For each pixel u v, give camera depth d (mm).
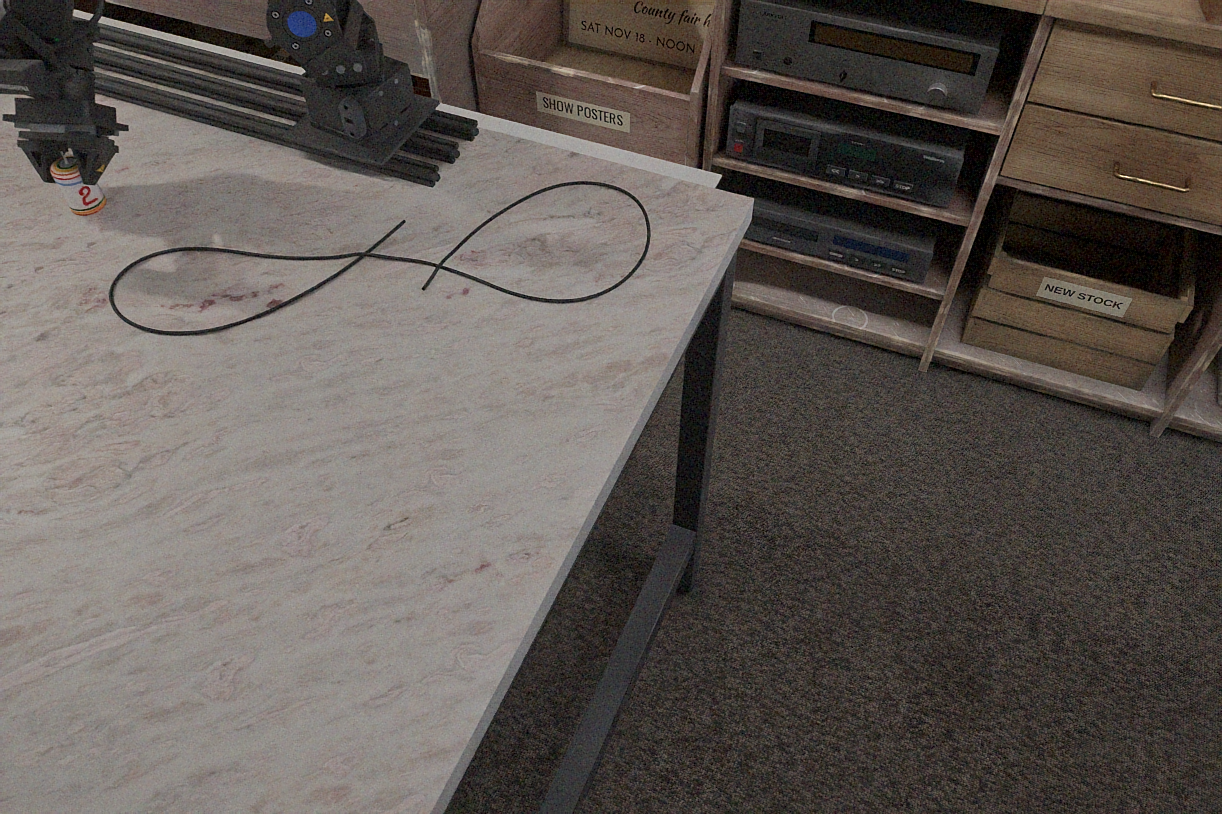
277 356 1010
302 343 1021
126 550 868
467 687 786
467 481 910
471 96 2055
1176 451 2004
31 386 988
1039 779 1598
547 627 1774
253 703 779
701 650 1743
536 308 1049
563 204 1155
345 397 975
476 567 854
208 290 1071
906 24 1643
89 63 1100
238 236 1125
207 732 765
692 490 1552
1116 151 1623
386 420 956
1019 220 2214
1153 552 1858
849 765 1615
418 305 1054
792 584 1823
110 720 772
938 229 1970
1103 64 1532
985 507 1924
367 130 1162
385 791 736
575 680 1710
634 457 2008
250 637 815
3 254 1110
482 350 1012
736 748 1634
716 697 1689
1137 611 1782
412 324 1036
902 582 1824
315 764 749
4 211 1157
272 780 741
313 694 783
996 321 2027
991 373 2120
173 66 1344
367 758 751
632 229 1127
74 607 833
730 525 1904
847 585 1821
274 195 1171
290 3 1057
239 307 1054
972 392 2106
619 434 943
